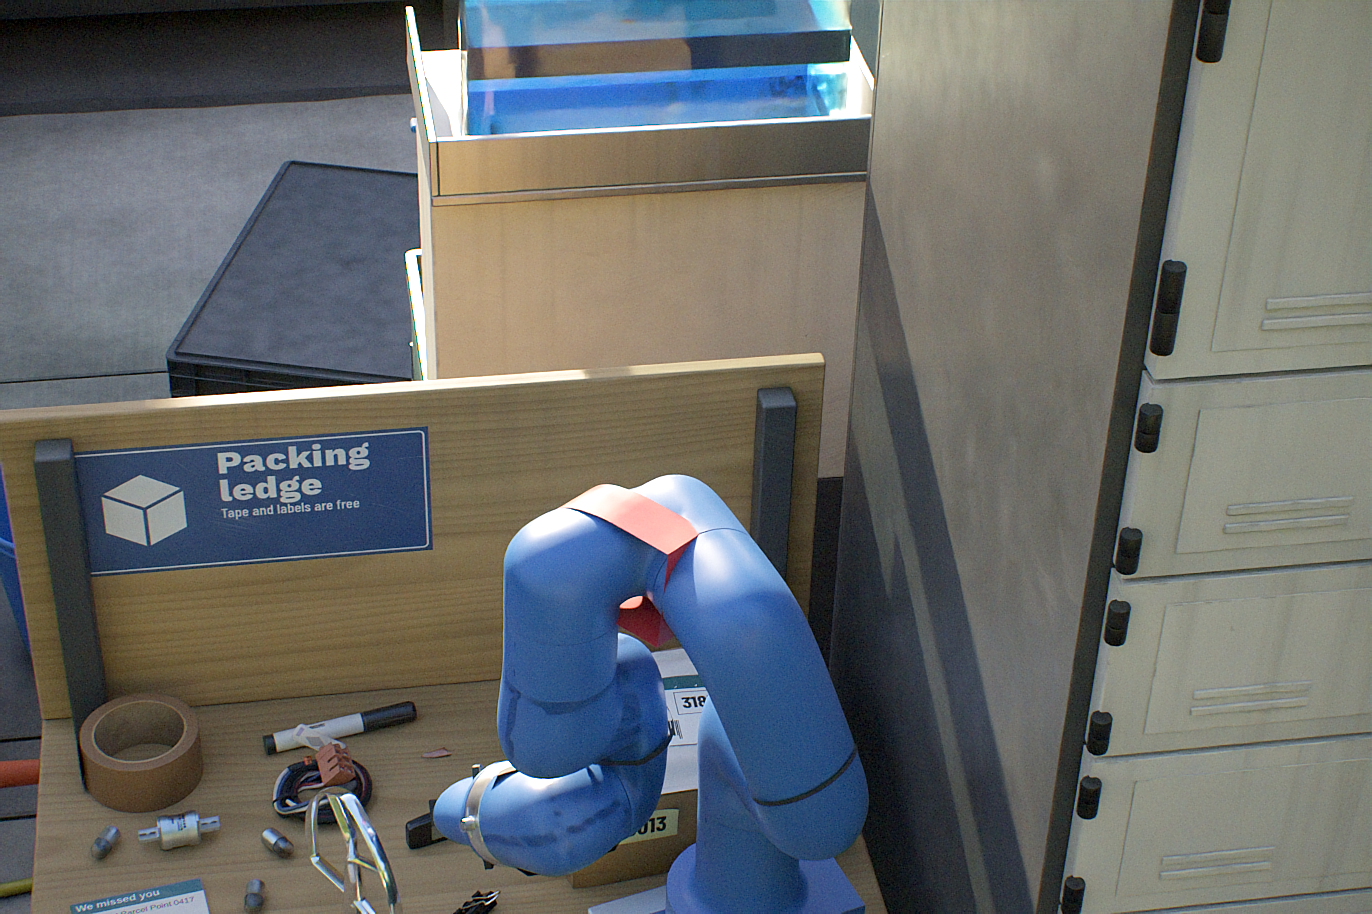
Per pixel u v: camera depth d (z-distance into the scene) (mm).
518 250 2399
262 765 2158
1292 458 1489
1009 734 1746
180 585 2137
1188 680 1580
